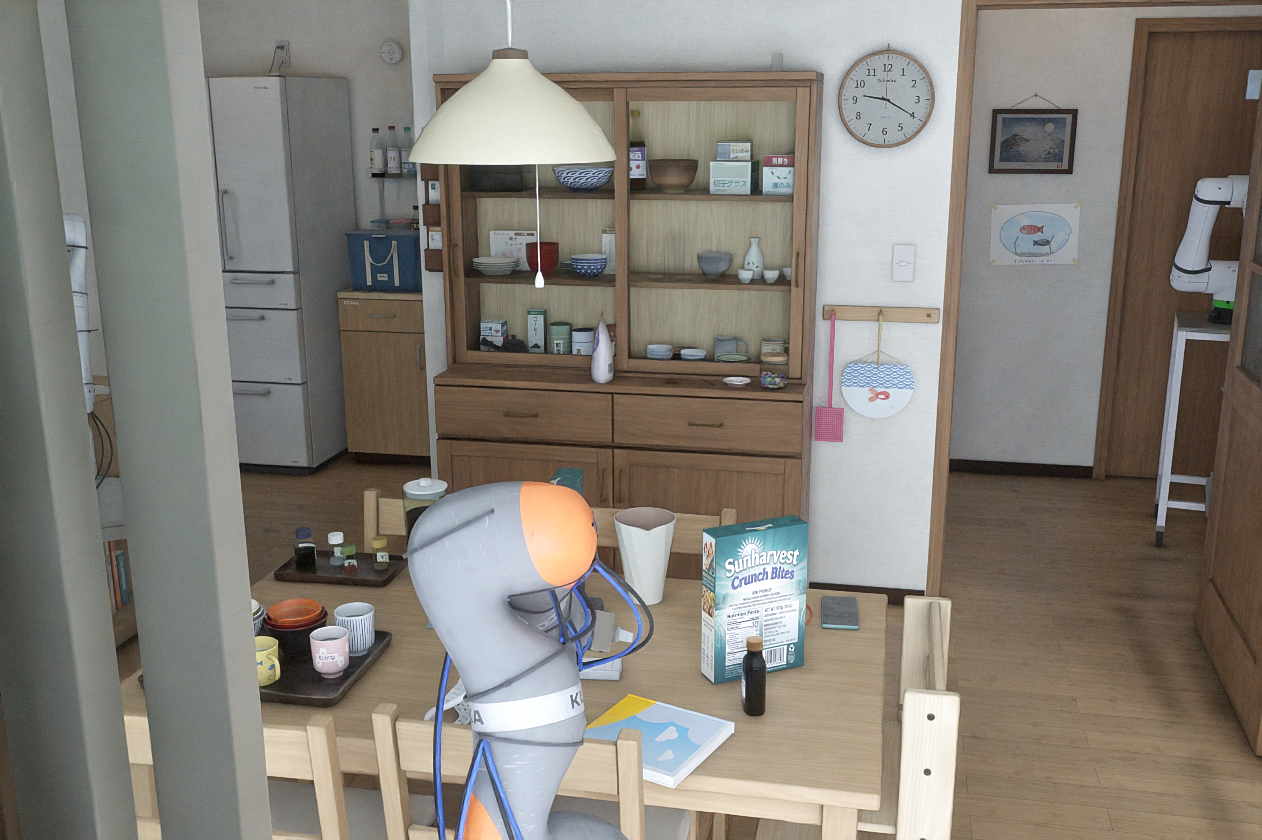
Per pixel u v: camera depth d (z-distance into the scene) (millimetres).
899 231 4270
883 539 4559
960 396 6180
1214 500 4207
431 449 4849
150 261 552
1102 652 4201
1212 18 5518
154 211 546
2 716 546
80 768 579
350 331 6234
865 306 4346
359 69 6398
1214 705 3829
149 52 527
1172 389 5038
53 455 542
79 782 581
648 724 2154
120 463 582
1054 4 4023
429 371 4767
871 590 4610
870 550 4580
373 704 2271
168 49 528
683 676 2379
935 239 4251
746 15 4195
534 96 2144
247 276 5985
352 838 2354
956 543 5244
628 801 1923
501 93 2137
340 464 6421
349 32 6359
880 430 4459
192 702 608
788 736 2152
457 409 4264
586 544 1444
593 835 1429
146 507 585
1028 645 4256
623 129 4052
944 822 2175
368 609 2484
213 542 583
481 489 1446
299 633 2410
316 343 6202
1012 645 4257
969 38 4066
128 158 542
